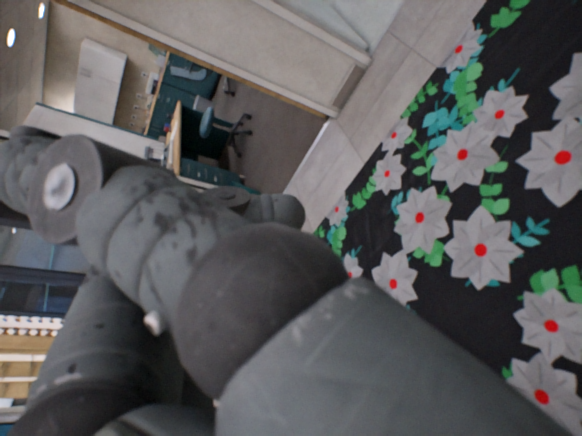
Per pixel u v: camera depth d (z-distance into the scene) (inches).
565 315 10.19
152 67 235.08
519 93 12.83
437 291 14.08
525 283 11.31
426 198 15.57
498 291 12.00
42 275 84.53
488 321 12.08
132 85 240.25
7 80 164.02
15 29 158.78
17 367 132.72
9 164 2.28
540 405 10.27
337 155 86.97
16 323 118.68
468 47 15.30
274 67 78.69
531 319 10.94
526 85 12.66
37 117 145.59
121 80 234.17
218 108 216.23
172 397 2.60
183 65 216.27
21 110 196.01
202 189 99.33
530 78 12.59
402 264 15.97
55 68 222.42
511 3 13.90
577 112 11.04
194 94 231.72
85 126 156.60
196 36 70.67
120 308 2.05
